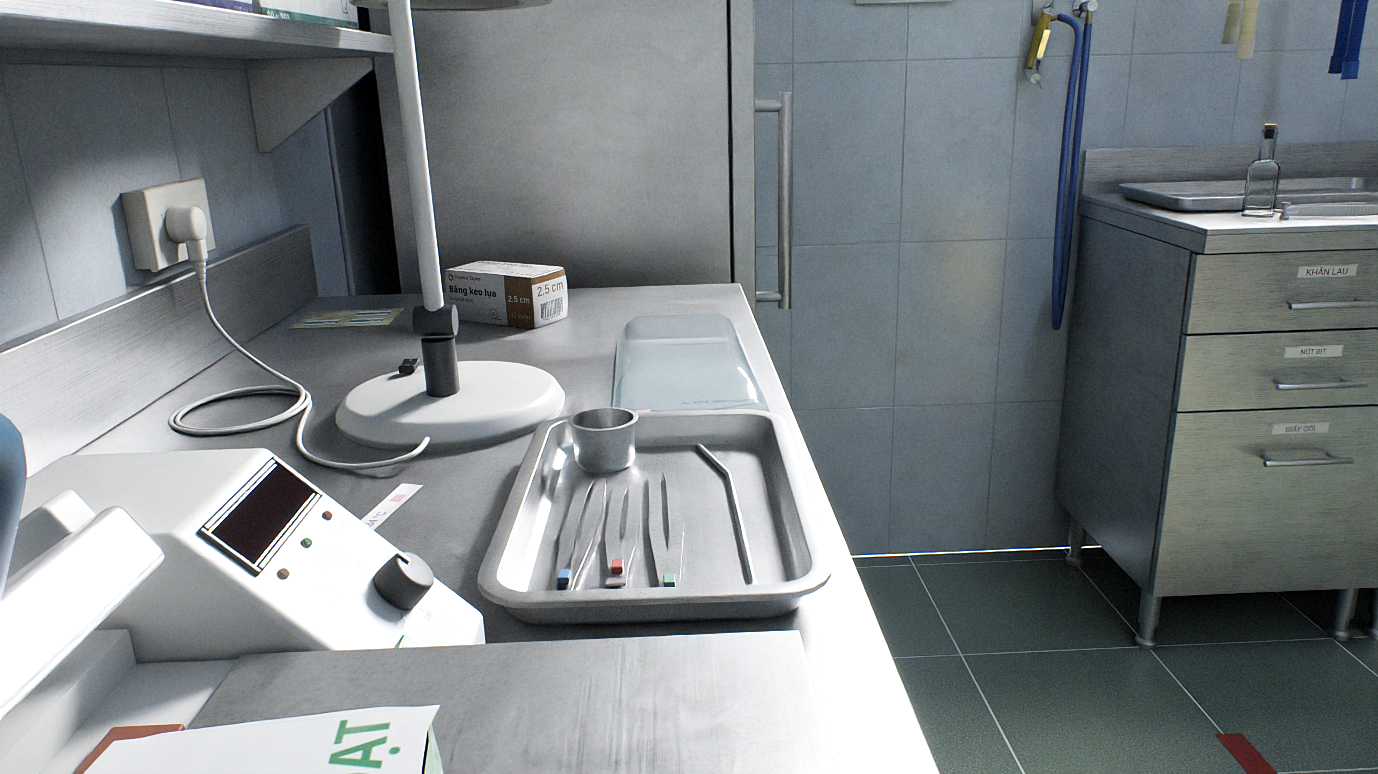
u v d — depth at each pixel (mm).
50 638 261
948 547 2501
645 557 581
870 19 2113
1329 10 2146
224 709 333
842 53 2132
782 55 2128
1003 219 2255
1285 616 2176
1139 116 2197
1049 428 2414
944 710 1886
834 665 477
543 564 575
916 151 2201
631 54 1443
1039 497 2469
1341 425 1875
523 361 1010
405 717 227
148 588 363
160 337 921
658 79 1455
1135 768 1717
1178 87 2182
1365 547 1956
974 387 2374
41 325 774
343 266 1511
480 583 513
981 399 2384
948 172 2217
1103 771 1712
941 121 2183
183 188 964
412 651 365
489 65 1440
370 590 421
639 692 337
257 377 978
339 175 1371
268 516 406
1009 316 2324
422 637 423
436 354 797
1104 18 2132
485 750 309
